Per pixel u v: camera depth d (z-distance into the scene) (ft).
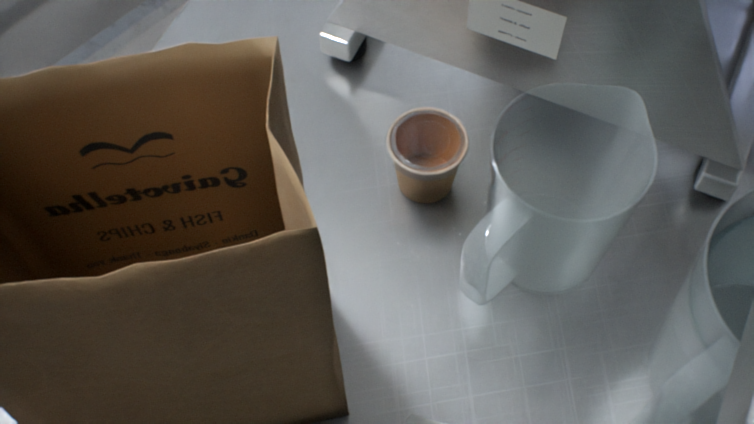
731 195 2.399
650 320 2.314
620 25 2.119
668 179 2.512
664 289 2.355
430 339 2.282
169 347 1.548
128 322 1.424
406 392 2.217
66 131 1.590
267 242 1.318
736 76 2.525
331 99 2.624
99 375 1.630
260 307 1.499
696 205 2.474
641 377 2.242
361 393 2.214
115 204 1.840
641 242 2.419
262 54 1.516
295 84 2.647
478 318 2.310
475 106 2.619
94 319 1.403
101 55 5.865
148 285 1.335
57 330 1.428
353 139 2.560
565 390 2.224
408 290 2.344
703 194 2.491
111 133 1.628
